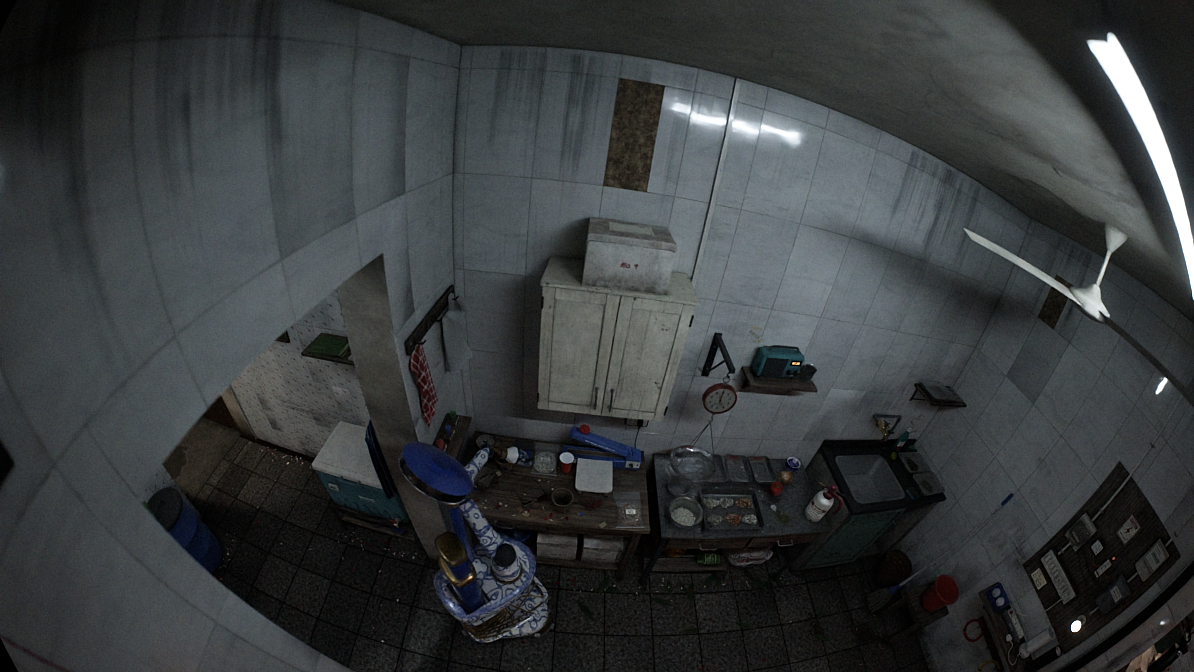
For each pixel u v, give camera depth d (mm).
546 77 1288
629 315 1517
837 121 1347
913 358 2013
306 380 2070
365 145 811
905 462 2273
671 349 1609
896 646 1725
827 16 442
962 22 249
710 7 568
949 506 1947
